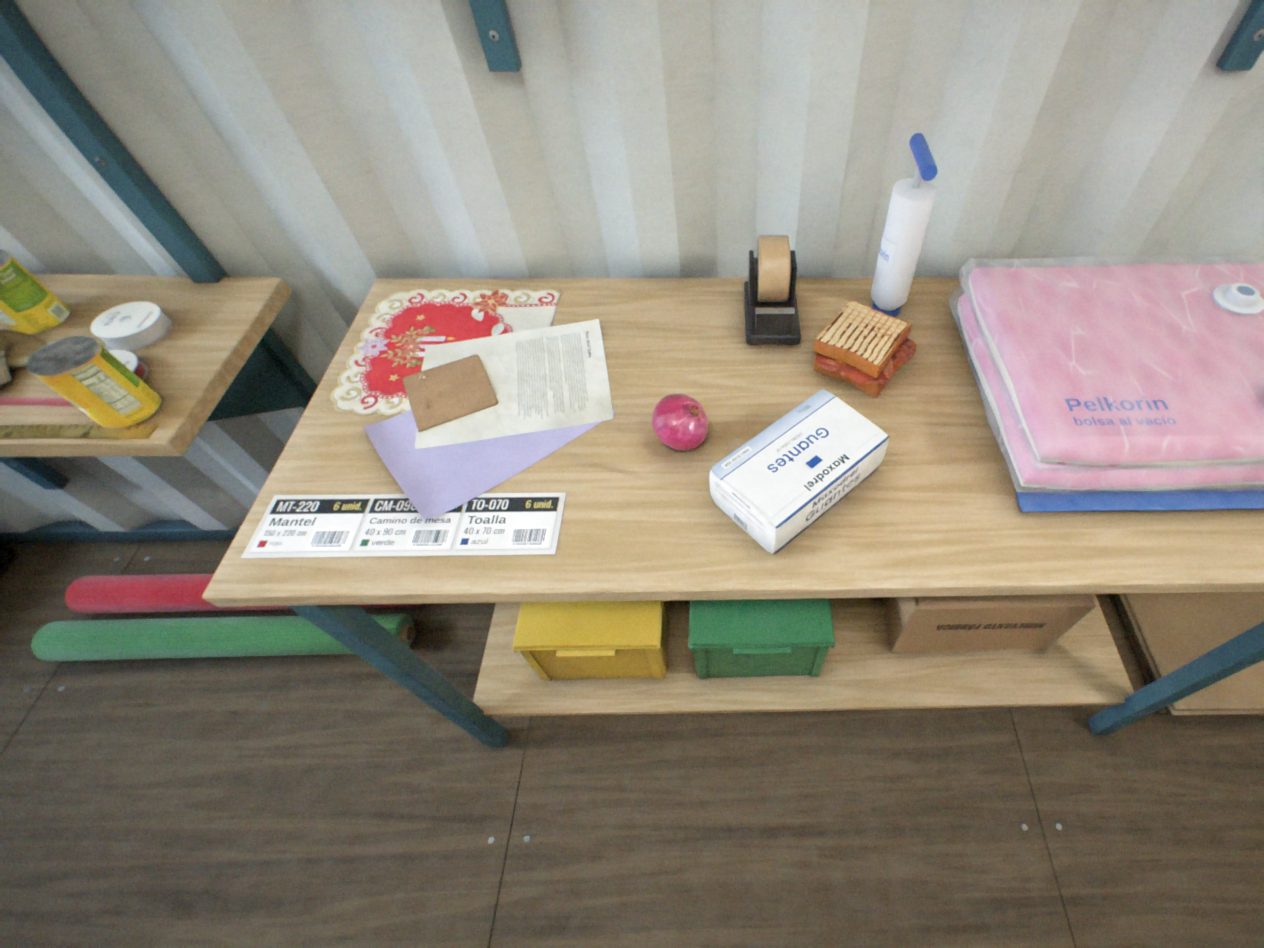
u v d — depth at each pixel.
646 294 1.055
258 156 0.919
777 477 0.743
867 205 1.020
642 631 1.240
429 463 0.833
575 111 0.902
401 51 0.812
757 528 0.738
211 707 1.518
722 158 0.961
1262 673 1.545
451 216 1.014
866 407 0.904
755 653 1.227
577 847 1.347
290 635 1.530
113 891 1.301
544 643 1.222
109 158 0.890
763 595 0.741
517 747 1.468
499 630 1.455
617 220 1.022
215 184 0.985
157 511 1.731
